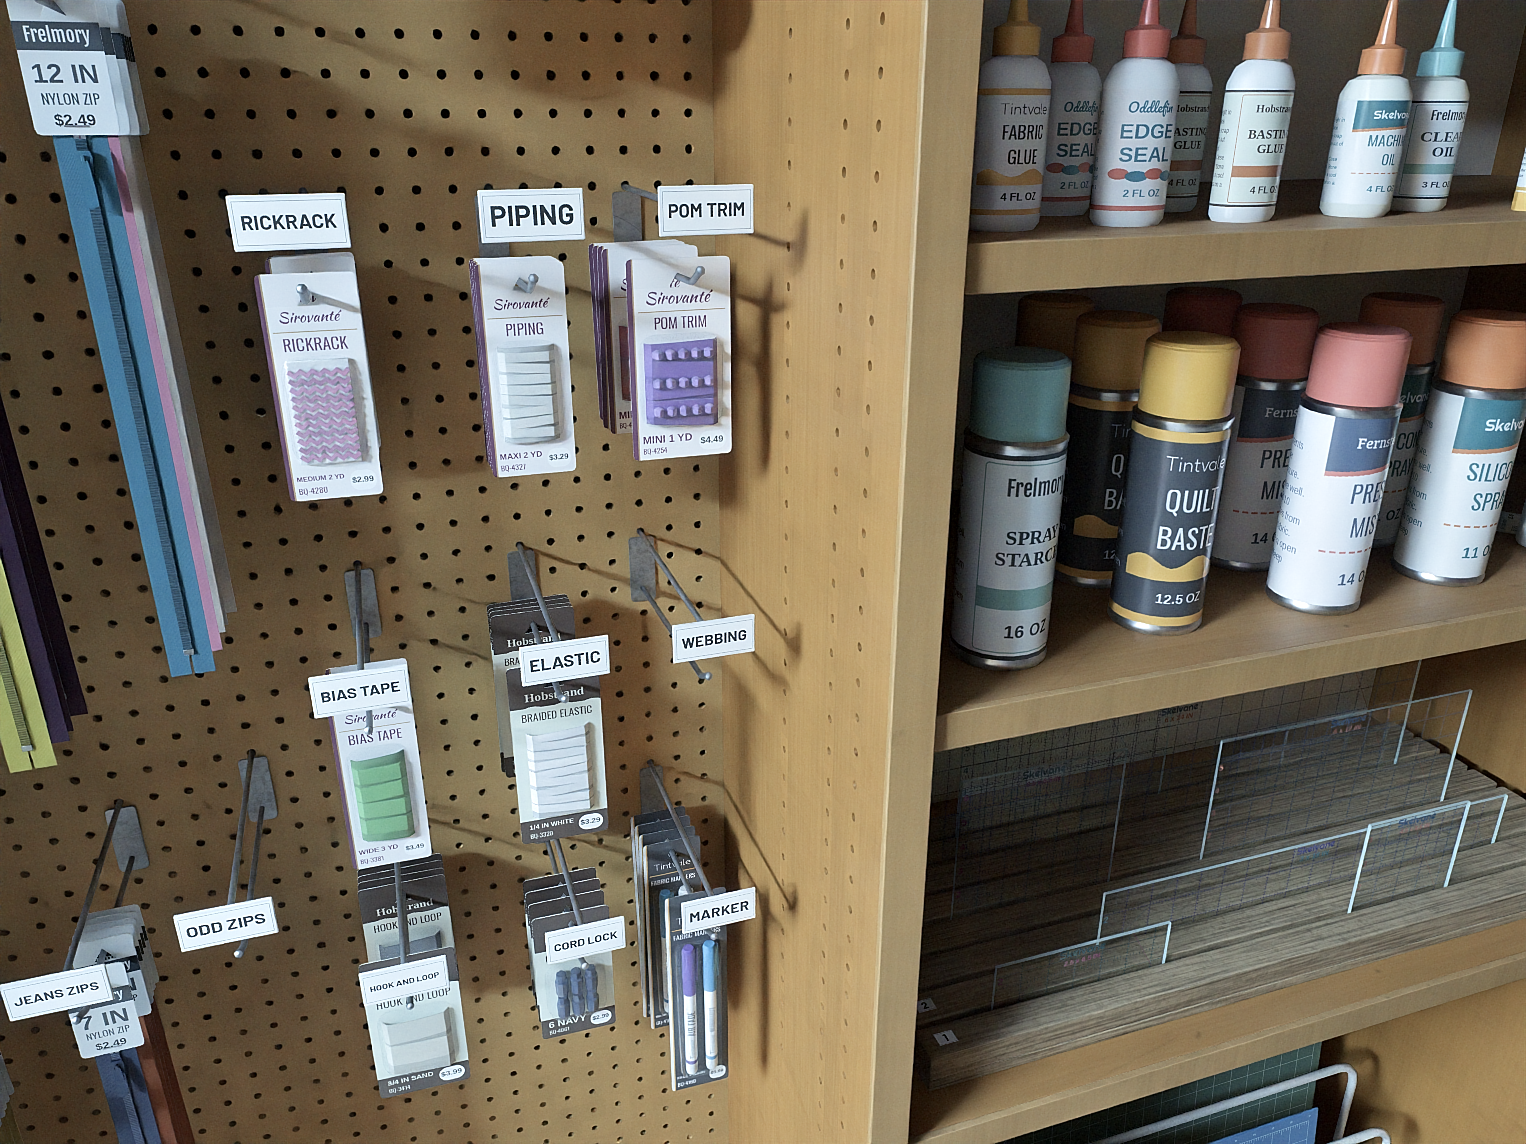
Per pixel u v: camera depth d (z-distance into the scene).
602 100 0.828
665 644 1.007
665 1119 1.216
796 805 0.872
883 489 0.644
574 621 0.971
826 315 0.693
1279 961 0.960
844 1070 0.840
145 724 0.883
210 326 0.797
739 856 1.058
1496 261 0.707
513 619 0.898
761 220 0.784
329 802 0.957
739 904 0.858
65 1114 0.981
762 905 1.002
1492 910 1.036
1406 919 1.007
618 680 1.005
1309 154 1.096
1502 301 1.182
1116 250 0.616
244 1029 1.066
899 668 0.662
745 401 0.869
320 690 0.690
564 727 0.834
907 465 0.615
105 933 0.815
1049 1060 0.902
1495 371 0.818
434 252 0.828
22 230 0.741
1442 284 1.209
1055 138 0.716
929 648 0.664
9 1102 0.960
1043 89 0.622
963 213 0.572
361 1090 1.074
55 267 0.754
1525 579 0.892
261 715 0.911
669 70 0.835
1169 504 0.761
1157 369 0.742
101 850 0.840
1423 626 0.810
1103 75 0.997
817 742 0.807
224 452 0.830
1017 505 0.703
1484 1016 1.310
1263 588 0.875
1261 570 0.907
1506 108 1.152
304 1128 1.068
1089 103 0.713
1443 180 0.756
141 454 0.672
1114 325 0.803
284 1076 1.040
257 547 0.862
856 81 0.612
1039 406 0.682
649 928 1.025
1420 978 0.987
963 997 0.919
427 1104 1.105
